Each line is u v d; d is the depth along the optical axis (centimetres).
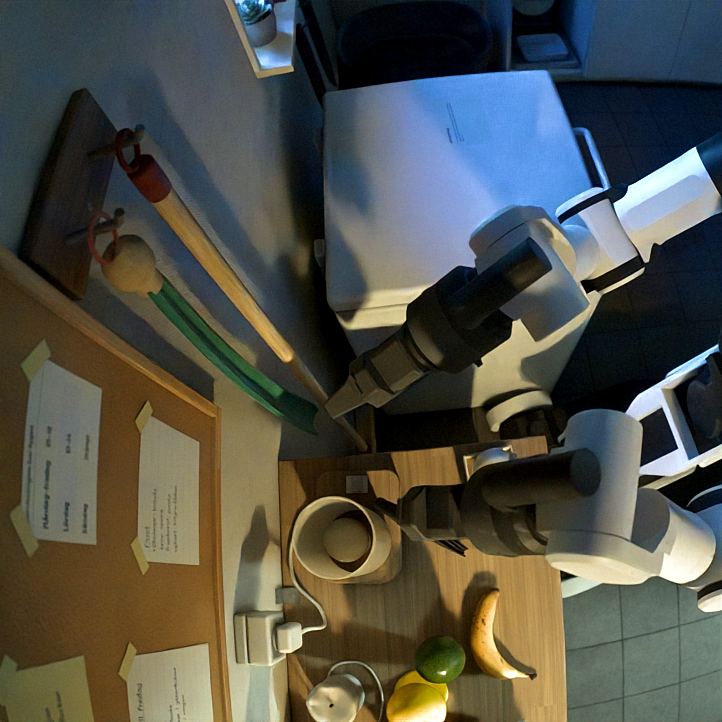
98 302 42.2
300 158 129.2
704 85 206.0
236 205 79.9
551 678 68.4
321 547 75.0
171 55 57.6
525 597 73.7
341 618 76.7
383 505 67.0
